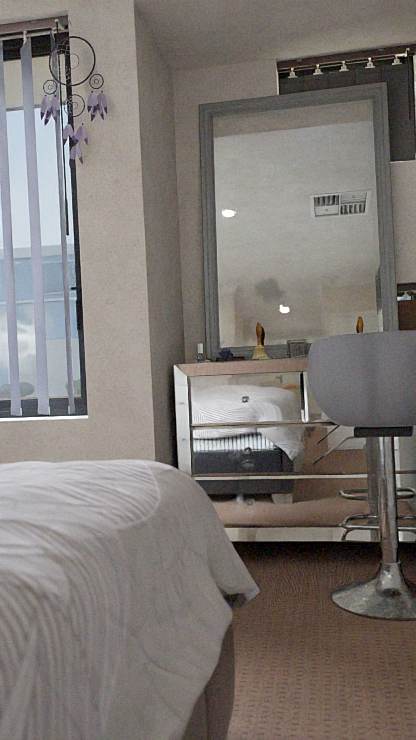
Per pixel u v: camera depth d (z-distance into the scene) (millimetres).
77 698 701
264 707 1611
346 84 3078
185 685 976
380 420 2152
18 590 683
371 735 1473
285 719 1553
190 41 2883
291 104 3036
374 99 2974
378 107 2968
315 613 2199
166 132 2993
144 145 2609
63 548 821
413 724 1511
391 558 2272
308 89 3104
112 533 938
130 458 2579
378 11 2716
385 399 2101
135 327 2568
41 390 2709
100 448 2599
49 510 952
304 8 2664
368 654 1876
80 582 777
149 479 1267
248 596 1450
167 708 898
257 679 1755
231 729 1521
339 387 2136
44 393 2681
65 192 2602
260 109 3064
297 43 2946
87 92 2589
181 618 1106
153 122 2767
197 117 3144
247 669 1815
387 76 3043
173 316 2968
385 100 2958
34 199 2684
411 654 1865
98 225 2589
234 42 2910
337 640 1979
